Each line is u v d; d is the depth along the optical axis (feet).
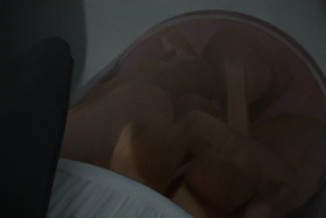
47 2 0.697
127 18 0.676
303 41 0.630
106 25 0.684
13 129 0.233
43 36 0.709
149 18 0.669
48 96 0.267
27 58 0.296
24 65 0.287
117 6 0.676
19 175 0.222
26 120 0.243
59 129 0.267
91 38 0.693
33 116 0.249
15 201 0.213
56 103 0.270
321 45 0.626
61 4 0.693
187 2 0.653
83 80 0.708
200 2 0.650
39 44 0.307
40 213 0.226
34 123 0.247
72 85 0.713
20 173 0.223
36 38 0.712
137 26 0.675
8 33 0.720
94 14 0.685
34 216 0.218
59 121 0.265
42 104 0.260
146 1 0.665
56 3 0.695
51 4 0.697
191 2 0.652
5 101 0.252
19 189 0.218
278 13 0.630
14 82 0.270
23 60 0.297
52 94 0.271
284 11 0.628
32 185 0.226
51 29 0.704
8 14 0.714
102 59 0.695
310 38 0.627
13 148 0.227
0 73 0.300
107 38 0.688
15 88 0.261
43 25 0.705
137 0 0.668
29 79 0.266
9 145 0.226
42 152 0.242
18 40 0.719
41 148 0.243
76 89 0.713
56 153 0.255
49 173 0.244
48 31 0.705
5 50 0.726
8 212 0.207
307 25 0.625
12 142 0.228
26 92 0.257
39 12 0.703
